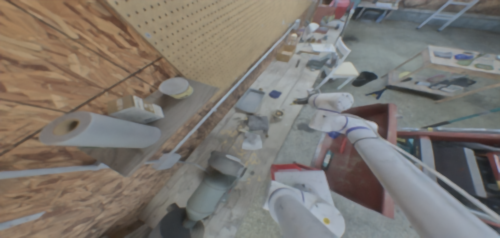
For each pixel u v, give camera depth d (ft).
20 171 0.848
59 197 1.155
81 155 1.140
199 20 1.387
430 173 3.182
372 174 3.733
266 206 1.718
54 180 1.066
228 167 1.736
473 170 2.837
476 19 9.568
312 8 5.346
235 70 2.591
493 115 5.792
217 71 2.103
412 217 0.630
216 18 1.564
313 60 4.093
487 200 3.421
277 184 1.961
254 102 3.625
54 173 1.044
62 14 0.730
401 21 11.119
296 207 1.126
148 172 1.993
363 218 3.964
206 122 2.776
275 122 3.257
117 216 1.893
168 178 2.585
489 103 6.150
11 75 0.691
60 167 1.024
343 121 1.537
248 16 2.081
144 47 1.141
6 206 0.910
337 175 4.596
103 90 1.048
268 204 1.617
